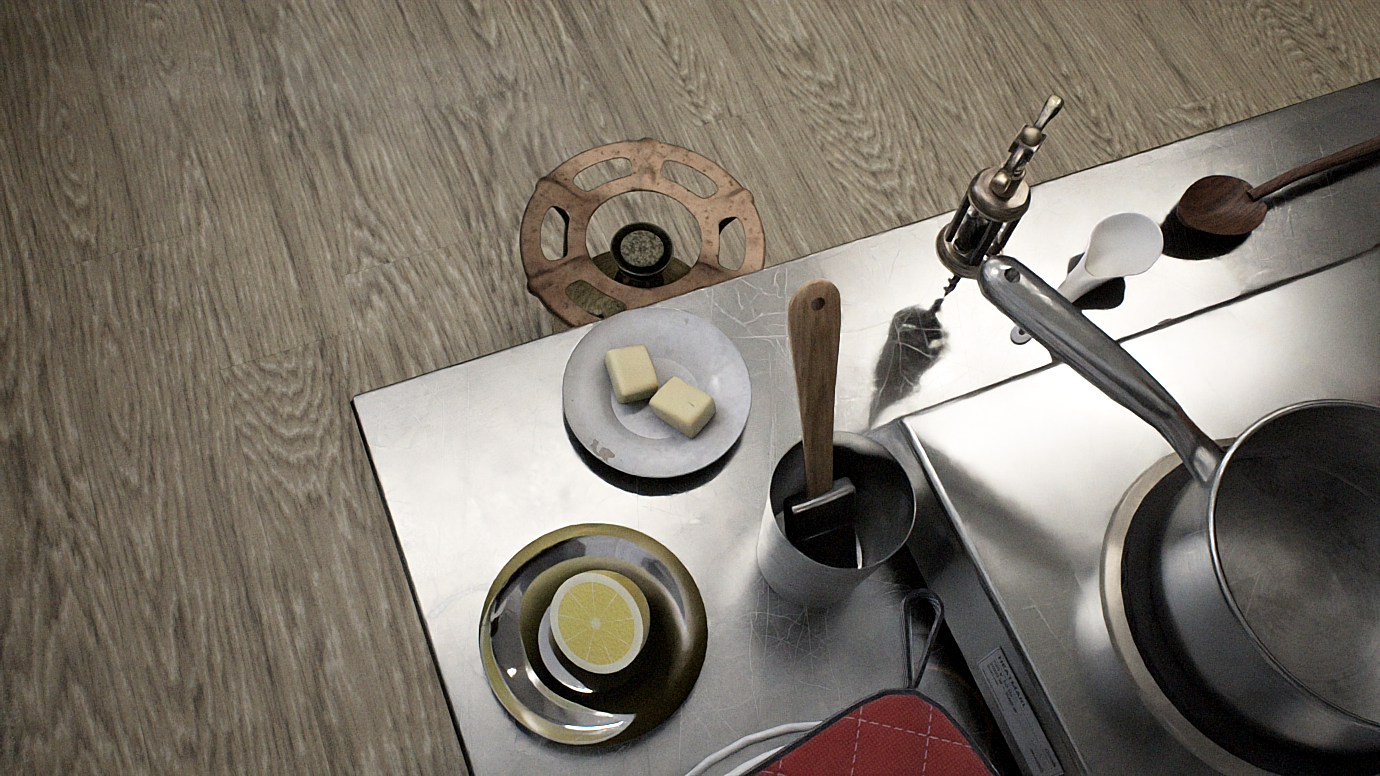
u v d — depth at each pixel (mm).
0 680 1405
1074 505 650
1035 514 646
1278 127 918
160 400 1579
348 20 1893
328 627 1468
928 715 534
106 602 1456
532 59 1893
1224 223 860
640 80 1895
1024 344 810
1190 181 886
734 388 759
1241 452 637
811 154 1862
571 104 1861
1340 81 2038
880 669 701
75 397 1569
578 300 1558
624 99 1875
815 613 712
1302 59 2053
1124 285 839
